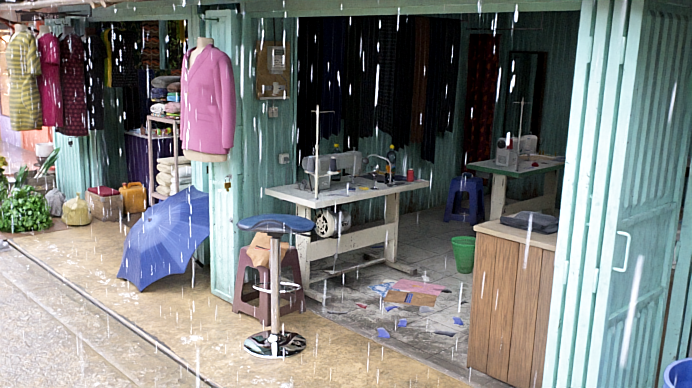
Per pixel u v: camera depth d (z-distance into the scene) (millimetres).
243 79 4578
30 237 5948
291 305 4343
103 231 6200
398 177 5178
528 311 3370
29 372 3567
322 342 3993
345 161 4817
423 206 7382
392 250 5344
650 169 2335
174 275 5076
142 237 4822
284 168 5046
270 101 4850
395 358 3812
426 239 6232
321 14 4048
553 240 3287
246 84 4603
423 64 6712
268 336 3958
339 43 5860
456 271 5349
